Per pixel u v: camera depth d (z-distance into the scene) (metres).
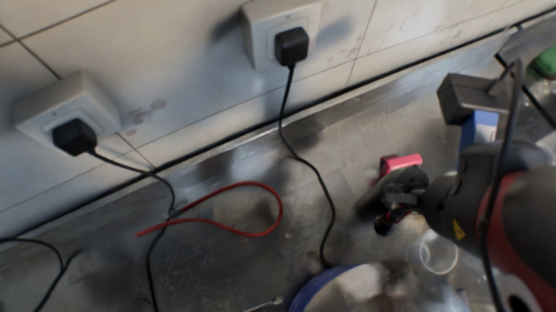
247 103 0.484
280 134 0.565
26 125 0.255
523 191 0.165
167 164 0.543
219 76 0.391
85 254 0.558
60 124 0.277
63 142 0.270
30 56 0.230
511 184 0.180
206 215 0.591
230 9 0.297
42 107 0.256
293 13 0.299
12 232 0.482
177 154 0.527
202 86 0.393
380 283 0.342
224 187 0.605
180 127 0.456
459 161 0.257
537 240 0.141
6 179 0.352
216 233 0.579
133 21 0.255
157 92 0.360
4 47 0.213
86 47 0.252
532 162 0.207
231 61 0.374
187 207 0.588
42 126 0.266
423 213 0.306
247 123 0.545
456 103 0.261
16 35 0.209
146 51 0.295
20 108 0.256
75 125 0.273
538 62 0.720
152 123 0.412
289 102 0.545
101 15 0.232
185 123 0.452
